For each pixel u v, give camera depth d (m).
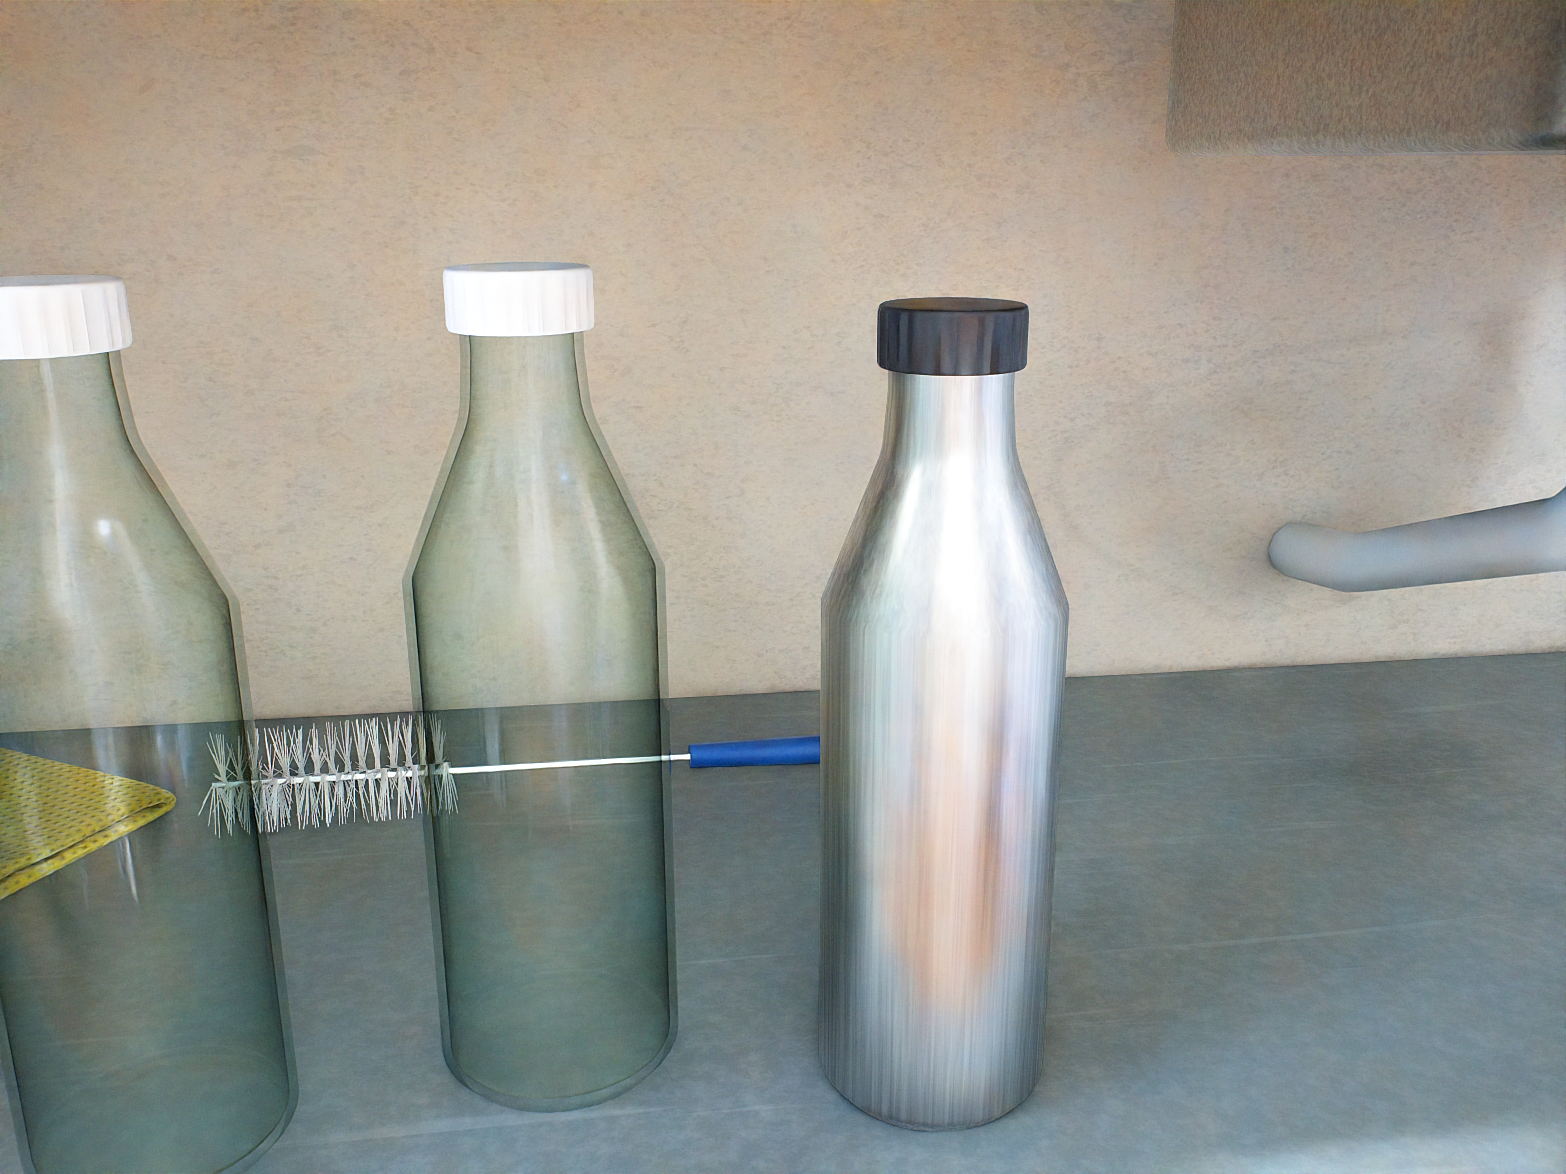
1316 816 0.665
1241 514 0.850
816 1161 0.436
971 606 0.396
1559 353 0.847
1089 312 0.800
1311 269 0.811
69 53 0.693
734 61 0.736
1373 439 0.847
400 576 0.791
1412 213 0.809
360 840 0.645
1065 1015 0.510
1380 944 0.556
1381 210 0.806
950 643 0.396
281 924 0.573
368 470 0.772
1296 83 0.479
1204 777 0.707
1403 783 0.700
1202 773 0.712
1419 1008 0.514
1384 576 0.737
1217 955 0.549
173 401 0.747
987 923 0.424
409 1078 0.476
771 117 0.746
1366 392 0.837
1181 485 0.839
